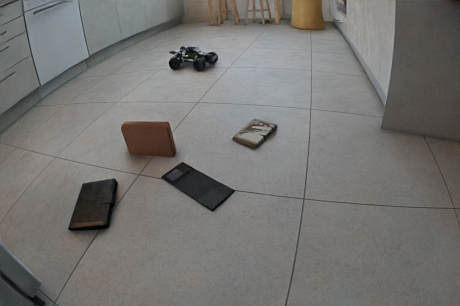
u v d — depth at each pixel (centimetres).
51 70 148.8
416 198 51.6
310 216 53.3
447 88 59.1
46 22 129.5
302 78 117.2
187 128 87.8
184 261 46.9
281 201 57.8
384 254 41.8
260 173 66.3
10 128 118.1
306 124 83.4
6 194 65.2
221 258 47.1
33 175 73.7
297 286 40.3
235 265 45.6
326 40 187.5
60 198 63.3
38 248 47.7
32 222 55.0
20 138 102.0
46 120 114.2
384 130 76.9
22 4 100.6
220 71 133.4
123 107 109.6
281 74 122.9
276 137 78.7
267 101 99.2
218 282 42.7
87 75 175.1
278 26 247.8
